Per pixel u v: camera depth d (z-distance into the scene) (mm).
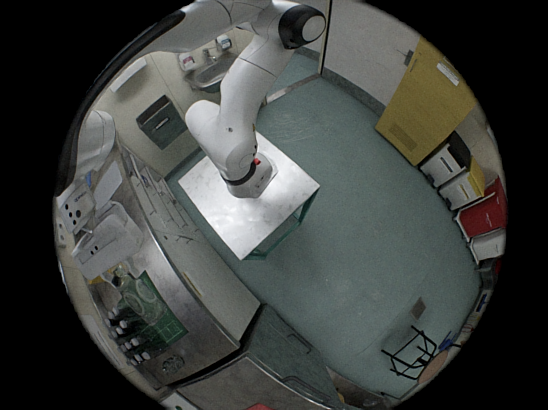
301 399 413
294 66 2107
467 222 1247
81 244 168
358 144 1730
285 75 2040
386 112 1410
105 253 197
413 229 1496
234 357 522
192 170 778
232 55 985
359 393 919
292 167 768
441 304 1265
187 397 392
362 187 1610
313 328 1314
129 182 695
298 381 450
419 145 1343
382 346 1219
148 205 817
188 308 555
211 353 509
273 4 150
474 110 665
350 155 1696
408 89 1007
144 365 455
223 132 361
